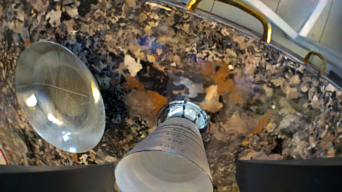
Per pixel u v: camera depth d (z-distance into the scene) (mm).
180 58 144
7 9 159
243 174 80
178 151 98
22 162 278
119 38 148
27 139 240
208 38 133
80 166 72
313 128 139
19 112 220
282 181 51
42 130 182
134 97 167
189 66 145
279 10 819
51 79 174
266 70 132
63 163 236
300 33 722
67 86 172
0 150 277
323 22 759
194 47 139
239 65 136
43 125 184
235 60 135
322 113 131
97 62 161
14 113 225
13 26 167
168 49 144
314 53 403
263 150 160
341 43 763
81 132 183
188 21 132
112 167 95
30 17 157
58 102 184
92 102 171
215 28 129
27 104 175
